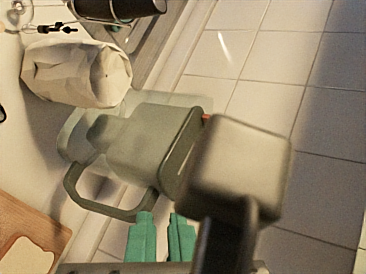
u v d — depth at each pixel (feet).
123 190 2.469
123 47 2.471
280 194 0.265
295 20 2.698
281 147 0.285
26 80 1.772
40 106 1.955
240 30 2.875
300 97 2.335
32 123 1.930
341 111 2.175
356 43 2.386
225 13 3.040
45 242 2.071
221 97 2.584
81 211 2.376
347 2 2.597
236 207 0.259
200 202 0.269
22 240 1.878
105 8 1.331
